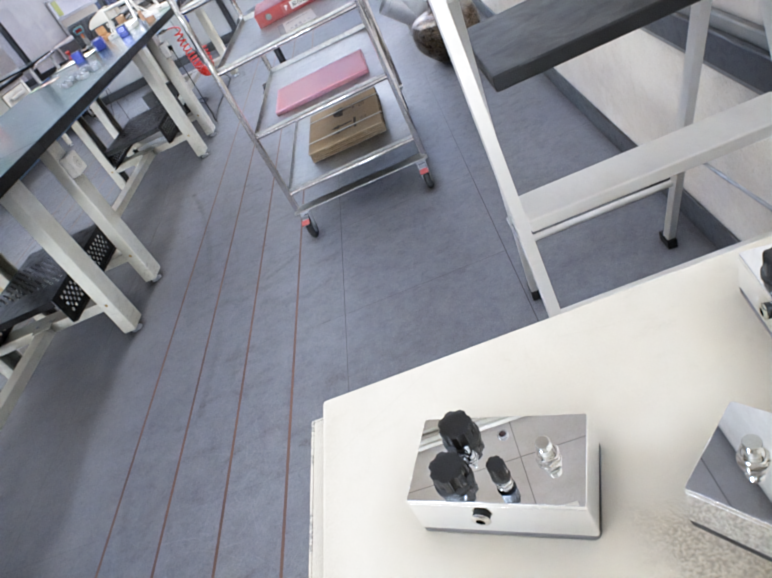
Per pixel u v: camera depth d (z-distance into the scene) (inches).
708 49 44.06
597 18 32.18
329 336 75.76
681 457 15.12
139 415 80.34
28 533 71.62
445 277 74.82
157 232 129.24
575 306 39.58
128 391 86.02
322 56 108.83
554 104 96.90
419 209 89.96
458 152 98.43
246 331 84.79
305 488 58.92
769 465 12.63
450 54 32.90
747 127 32.99
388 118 100.93
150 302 104.85
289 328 80.84
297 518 56.60
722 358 16.70
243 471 64.26
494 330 64.27
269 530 56.93
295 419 66.93
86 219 158.71
